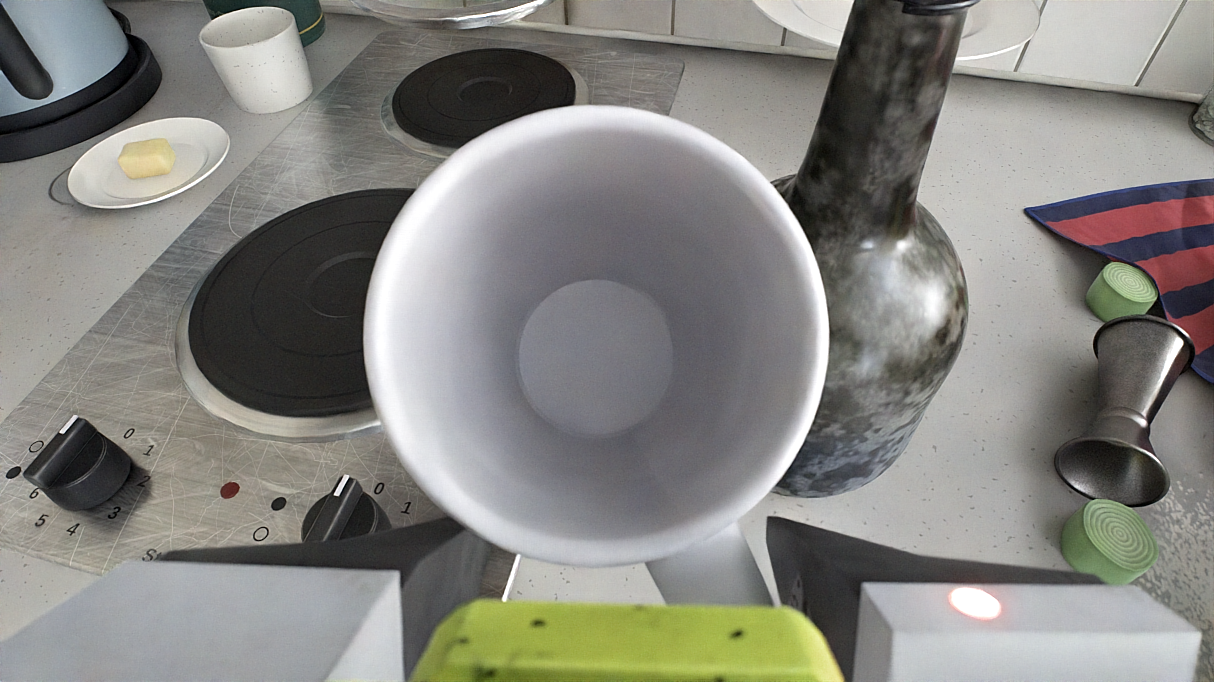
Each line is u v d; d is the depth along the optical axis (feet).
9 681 0.208
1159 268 1.364
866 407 0.808
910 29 0.598
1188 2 1.647
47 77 1.472
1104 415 1.026
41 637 0.232
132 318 1.271
